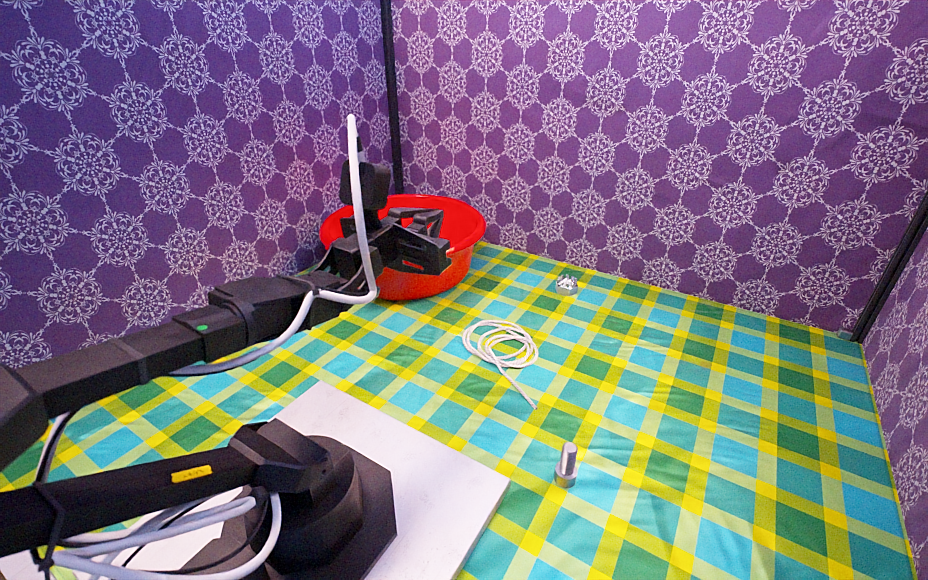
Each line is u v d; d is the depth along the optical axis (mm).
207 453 414
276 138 978
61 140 672
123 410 732
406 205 1236
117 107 720
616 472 631
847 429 698
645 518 572
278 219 1037
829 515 576
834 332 916
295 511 476
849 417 719
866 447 668
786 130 817
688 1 813
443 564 507
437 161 1260
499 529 560
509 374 807
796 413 726
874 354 810
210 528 543
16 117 625
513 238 1235
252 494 409
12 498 289
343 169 471
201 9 786
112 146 729
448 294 1044
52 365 288
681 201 964
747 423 708
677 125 907
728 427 701
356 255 472
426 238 497
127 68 718
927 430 580
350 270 482
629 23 876
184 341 332
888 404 702
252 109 914
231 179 915
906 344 704
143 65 735
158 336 334
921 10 671
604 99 959
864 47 719
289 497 490
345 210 1142
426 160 1279
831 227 843
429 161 1275
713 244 967
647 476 625
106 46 688
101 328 785
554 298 1029
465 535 536
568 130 1028
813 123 793
